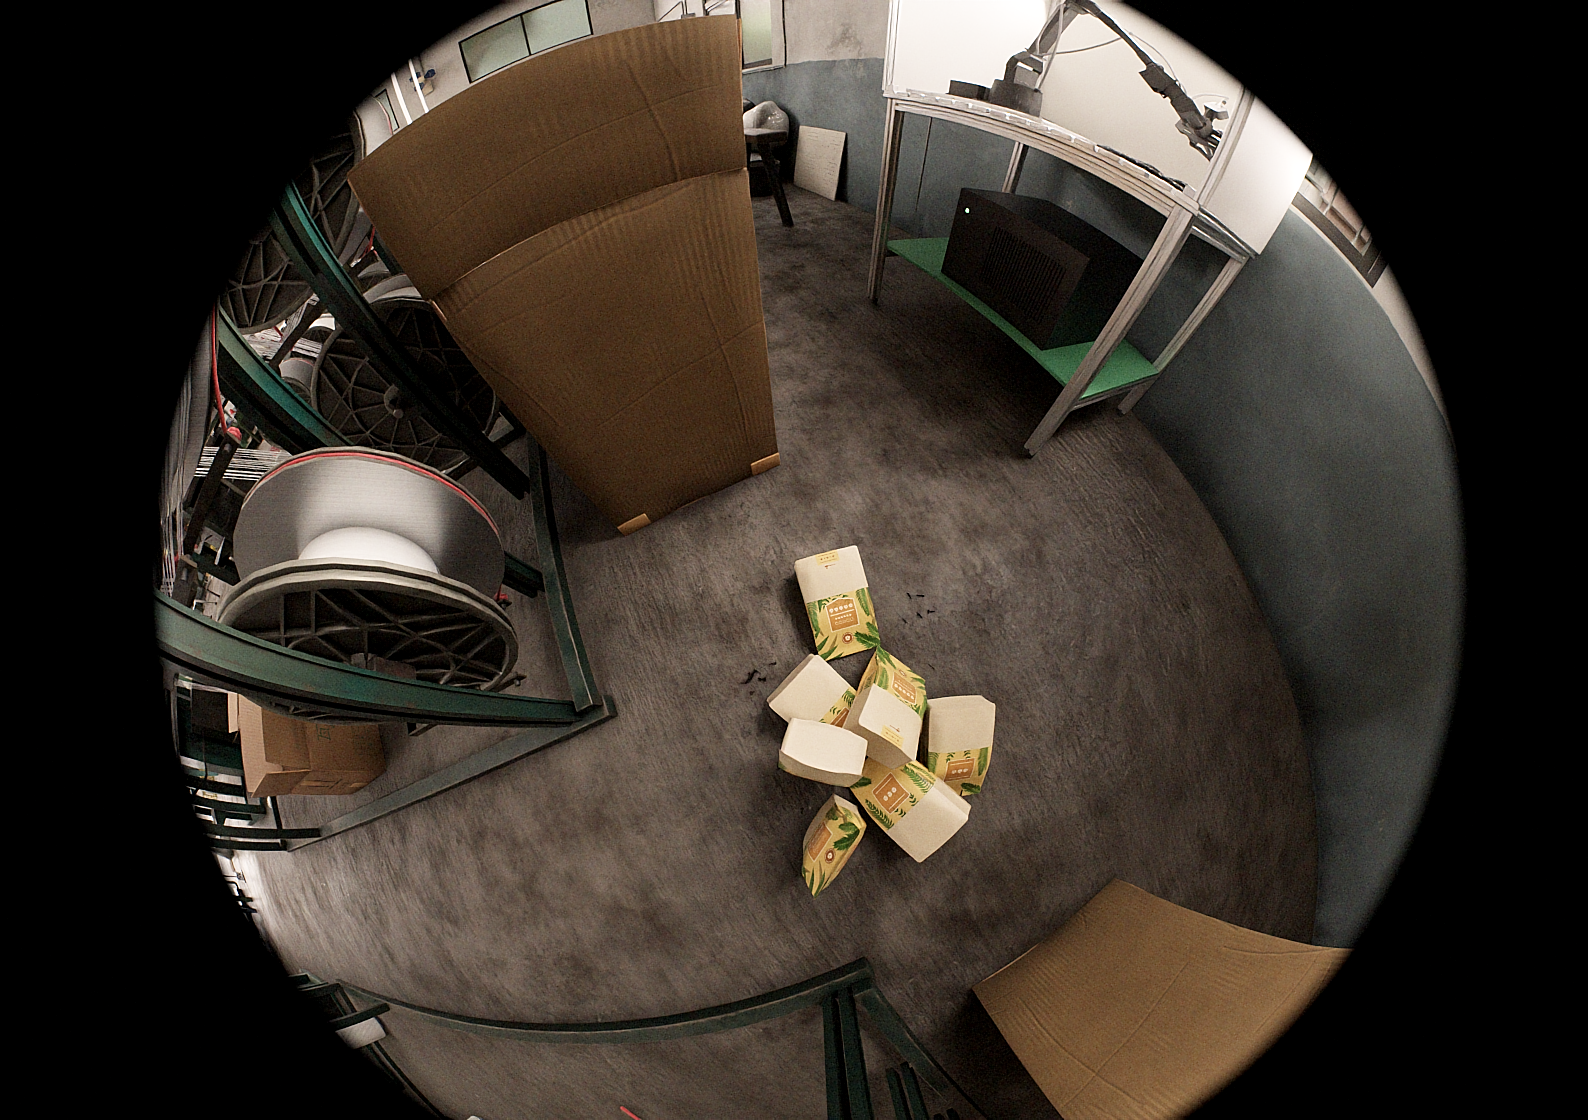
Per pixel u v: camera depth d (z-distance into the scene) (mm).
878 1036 420
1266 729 592
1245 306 423
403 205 106
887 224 826
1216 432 711
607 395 476
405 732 611
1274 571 651
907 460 863
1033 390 974
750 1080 362
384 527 289
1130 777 600
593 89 120
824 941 515
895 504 820
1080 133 437
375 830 493
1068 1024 250
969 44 278
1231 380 586
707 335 474
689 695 680
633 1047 379
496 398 599
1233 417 633
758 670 698
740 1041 413
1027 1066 208
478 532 405
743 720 665
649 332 423
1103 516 821
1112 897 472
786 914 536
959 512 815
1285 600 626
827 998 428
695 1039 408
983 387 966
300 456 154
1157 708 649
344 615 195
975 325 1086
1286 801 492
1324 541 449
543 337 344
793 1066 385
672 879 555
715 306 437
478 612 326
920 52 321
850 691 621
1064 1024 255
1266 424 535
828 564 679
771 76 1108
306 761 314
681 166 243
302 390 588
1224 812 531
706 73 147
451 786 552
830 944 512
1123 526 812
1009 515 815
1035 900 524
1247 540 728
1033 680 685
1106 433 928
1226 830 510
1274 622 681
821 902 545
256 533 131
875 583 757
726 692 683
